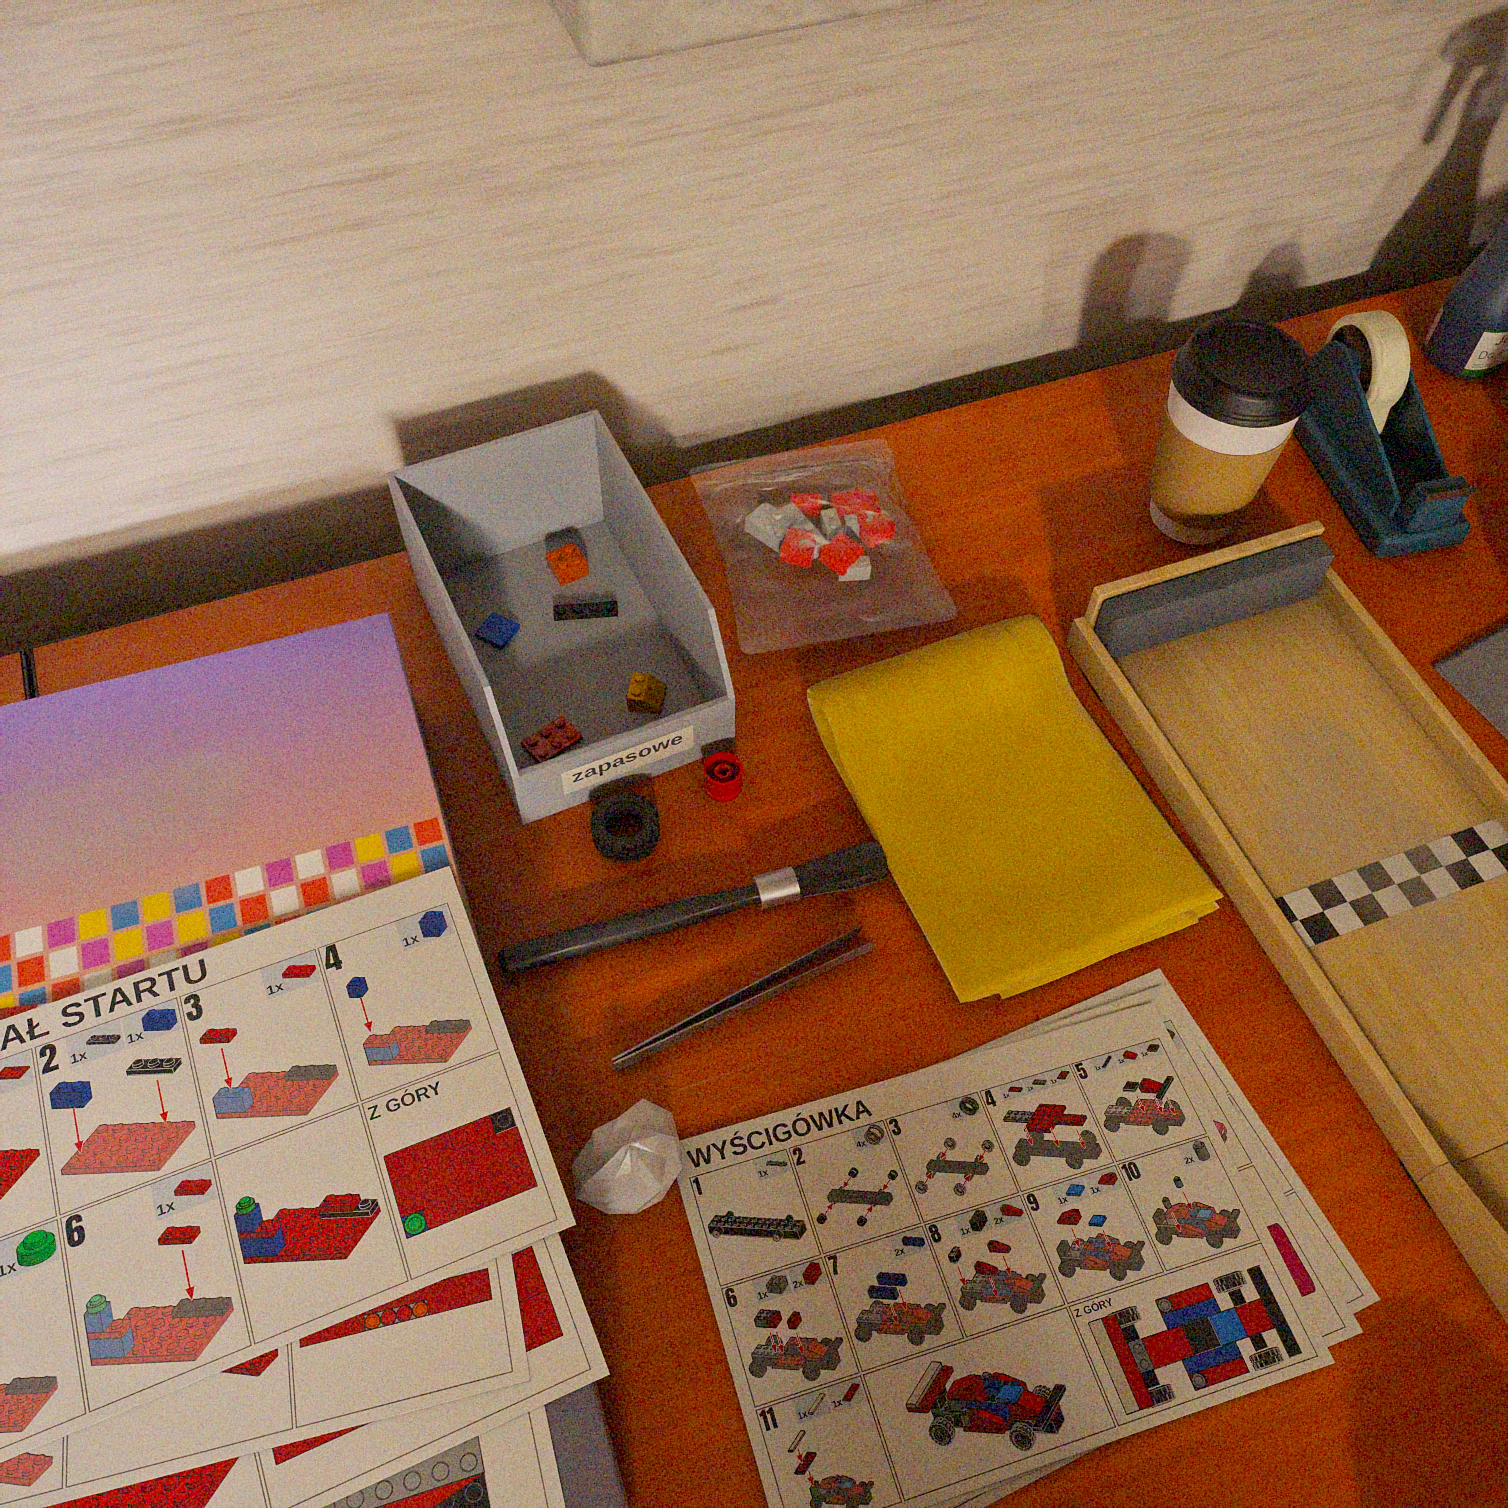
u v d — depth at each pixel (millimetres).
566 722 667
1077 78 703
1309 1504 492
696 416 787
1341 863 628
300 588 719
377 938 529
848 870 614
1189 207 800
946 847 628
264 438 694
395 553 734
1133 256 814
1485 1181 547
